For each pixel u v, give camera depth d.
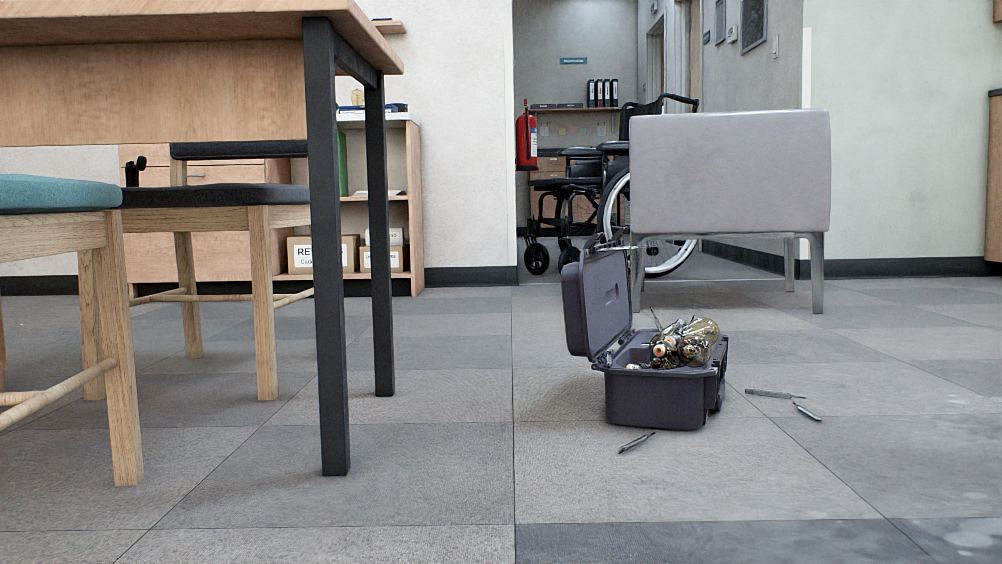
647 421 1.512
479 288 3.931
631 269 2.993
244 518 1.134
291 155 2.198
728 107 5.209
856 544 1.008
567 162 4.544
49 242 1.035
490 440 1.472
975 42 3.865
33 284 4.055
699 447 1.405
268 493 1.229
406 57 3.917
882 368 1.989
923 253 3.969
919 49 3.873
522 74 8.807
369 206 1.774
